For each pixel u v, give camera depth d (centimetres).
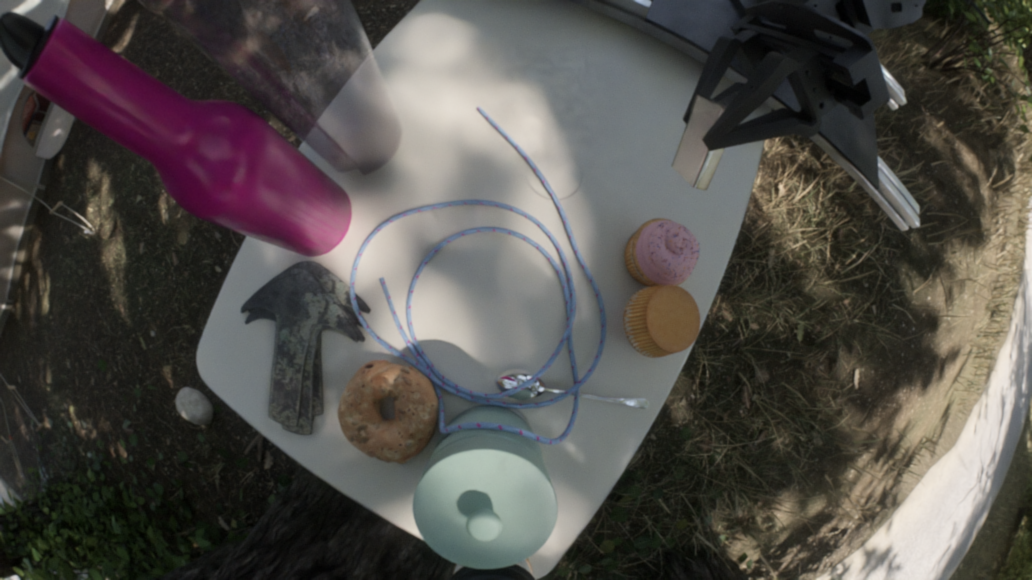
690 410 90.8
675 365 30.7
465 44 33.6
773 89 13.9
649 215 31.9
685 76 33.4
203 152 13.8
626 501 85.7
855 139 28.2
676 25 29.0
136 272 100.9
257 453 95.0
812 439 78.5
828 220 79.8
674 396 92.7
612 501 90.0
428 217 31.9
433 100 33.0
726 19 29.3
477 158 32.4
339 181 32.3
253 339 31.0
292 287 30.5
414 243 31.7
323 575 43.1
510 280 31.4
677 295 26.1
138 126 9.7
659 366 30.7
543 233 31.8
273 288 30.6
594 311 31.2
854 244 77.3
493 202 31.5
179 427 95.8
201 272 100.7
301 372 29.8
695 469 87.8
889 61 69.0
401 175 32.3
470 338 31.0
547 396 30.6
